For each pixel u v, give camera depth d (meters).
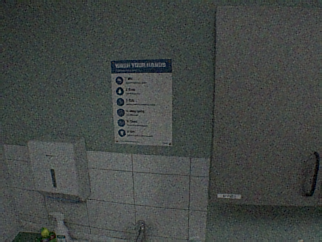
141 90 1.181
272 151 0.808
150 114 1.202
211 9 1.034
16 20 1.221
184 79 1.132
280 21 0.705
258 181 0.842
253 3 0.993
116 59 1.170
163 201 1.301
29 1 1.181
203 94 1.132
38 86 1.289
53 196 1.324
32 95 1.310
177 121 1.187
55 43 1.210
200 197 1.254
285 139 0.789
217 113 0.813
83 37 1.174
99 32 1.153
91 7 1.130
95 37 1.163
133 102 1.203
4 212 1.432
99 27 1.147
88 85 1.230
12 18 1.222
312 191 0.776
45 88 1.283
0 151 1.411
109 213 1.390
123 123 1.240
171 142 1.216
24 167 1.437
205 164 1.205
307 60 0.716
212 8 1.032
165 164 1.246
